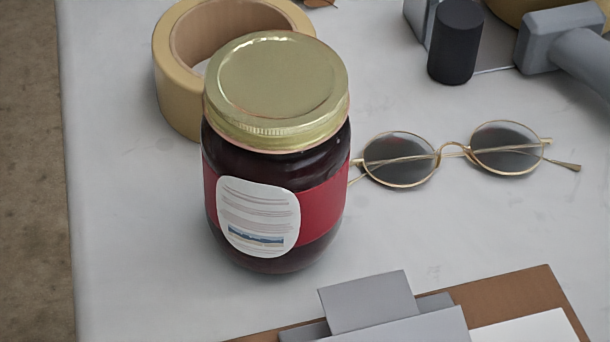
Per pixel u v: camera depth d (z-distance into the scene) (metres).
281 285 0.612
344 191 0.585
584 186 0.666
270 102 0.527
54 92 1.740
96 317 0.594
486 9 0.769
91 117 0.692
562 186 0.666
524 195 0.660
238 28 0.718
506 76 0.728
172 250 0.625
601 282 0.619
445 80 0.715
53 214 1.578
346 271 0.619
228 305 0.602
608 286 0.618
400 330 0.572
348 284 0.585
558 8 0.705
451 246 0.633
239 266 0.619
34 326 1.453
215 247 0.628
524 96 0.716
